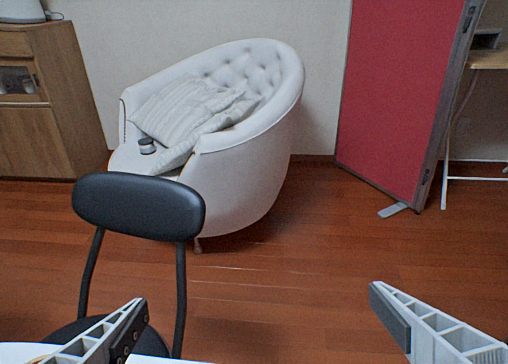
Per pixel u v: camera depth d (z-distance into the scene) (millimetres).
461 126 1826
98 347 89
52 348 305
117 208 607
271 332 1074
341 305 1154
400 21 1340
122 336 101
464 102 1455
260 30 1686
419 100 1377
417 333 92
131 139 1439
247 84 1509
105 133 2121
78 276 1301
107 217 613
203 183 1040
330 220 1556
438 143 1356
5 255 1412
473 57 1326
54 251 1427
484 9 1524
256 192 1160
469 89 1405
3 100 1654
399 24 1348
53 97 1637
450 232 1457
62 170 1826
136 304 120
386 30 1411
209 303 1178
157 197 585
